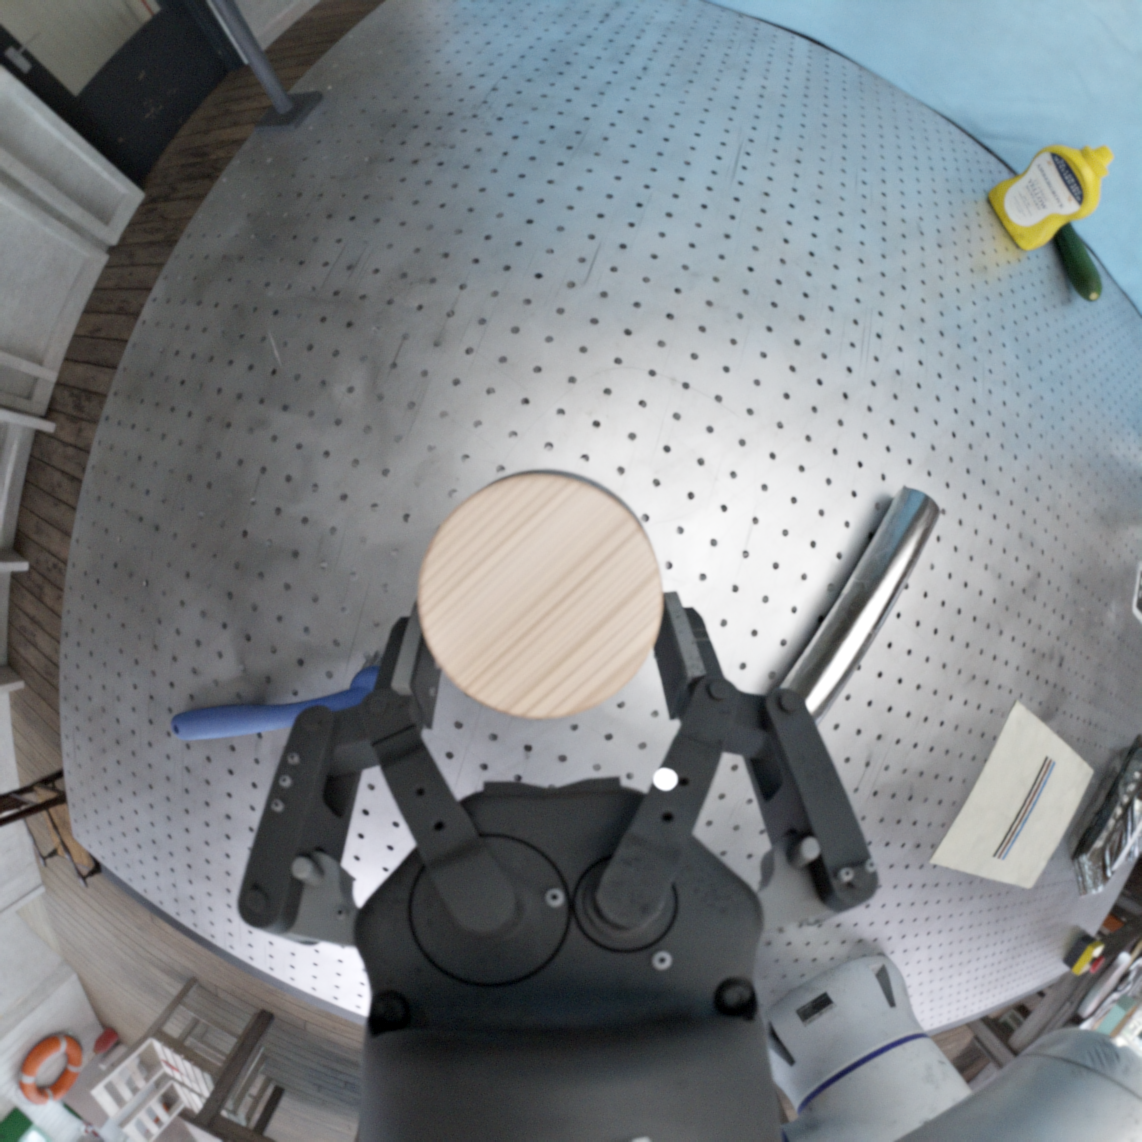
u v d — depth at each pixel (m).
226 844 0.297
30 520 1.146
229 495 0.293
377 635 0.297
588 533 0.086
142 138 0.941
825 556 0.305
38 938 1.147
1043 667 0.317
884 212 0.300
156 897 0.296
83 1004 1.128
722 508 0.312
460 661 0.086
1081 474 0.314
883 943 0.319
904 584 0.270
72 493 1.155
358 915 0.069
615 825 0.086
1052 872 0.331
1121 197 0.190
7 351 0.838
